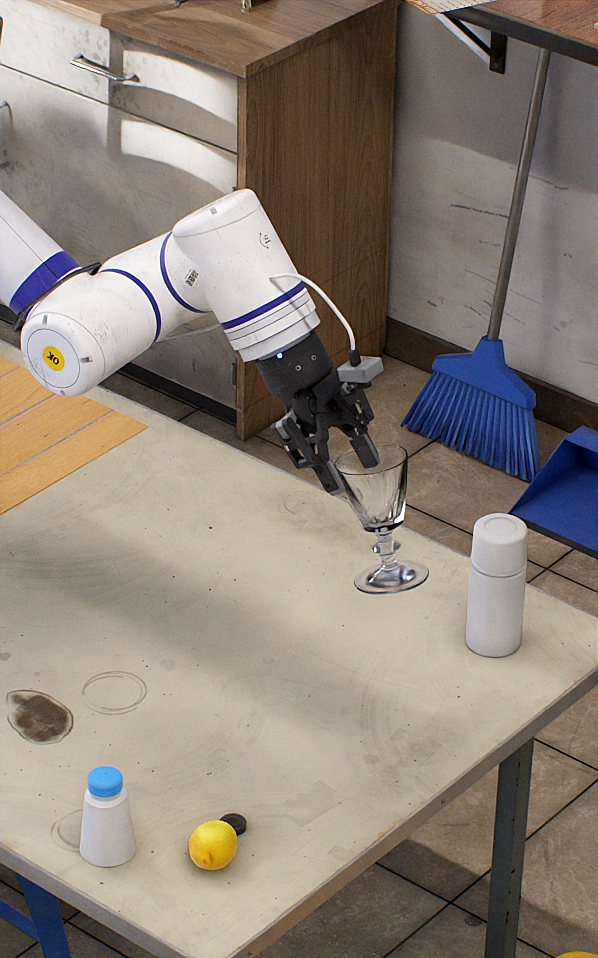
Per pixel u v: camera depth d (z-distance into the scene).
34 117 5.201
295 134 4.972
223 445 3.829
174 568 3.584
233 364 5.130
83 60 5.046
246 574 3.576
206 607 3.515
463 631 3.481
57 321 2.969
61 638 3.455
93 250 5.254
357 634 3.472
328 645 3.452
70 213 5.251
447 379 5.162
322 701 3.358
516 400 5.071
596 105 4.887
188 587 3.550
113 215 5.174
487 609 3.396
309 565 3.595
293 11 4.962
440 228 5.258
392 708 3.349
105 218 5.193
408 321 5.419
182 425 3.871
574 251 5.068
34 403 3.911
